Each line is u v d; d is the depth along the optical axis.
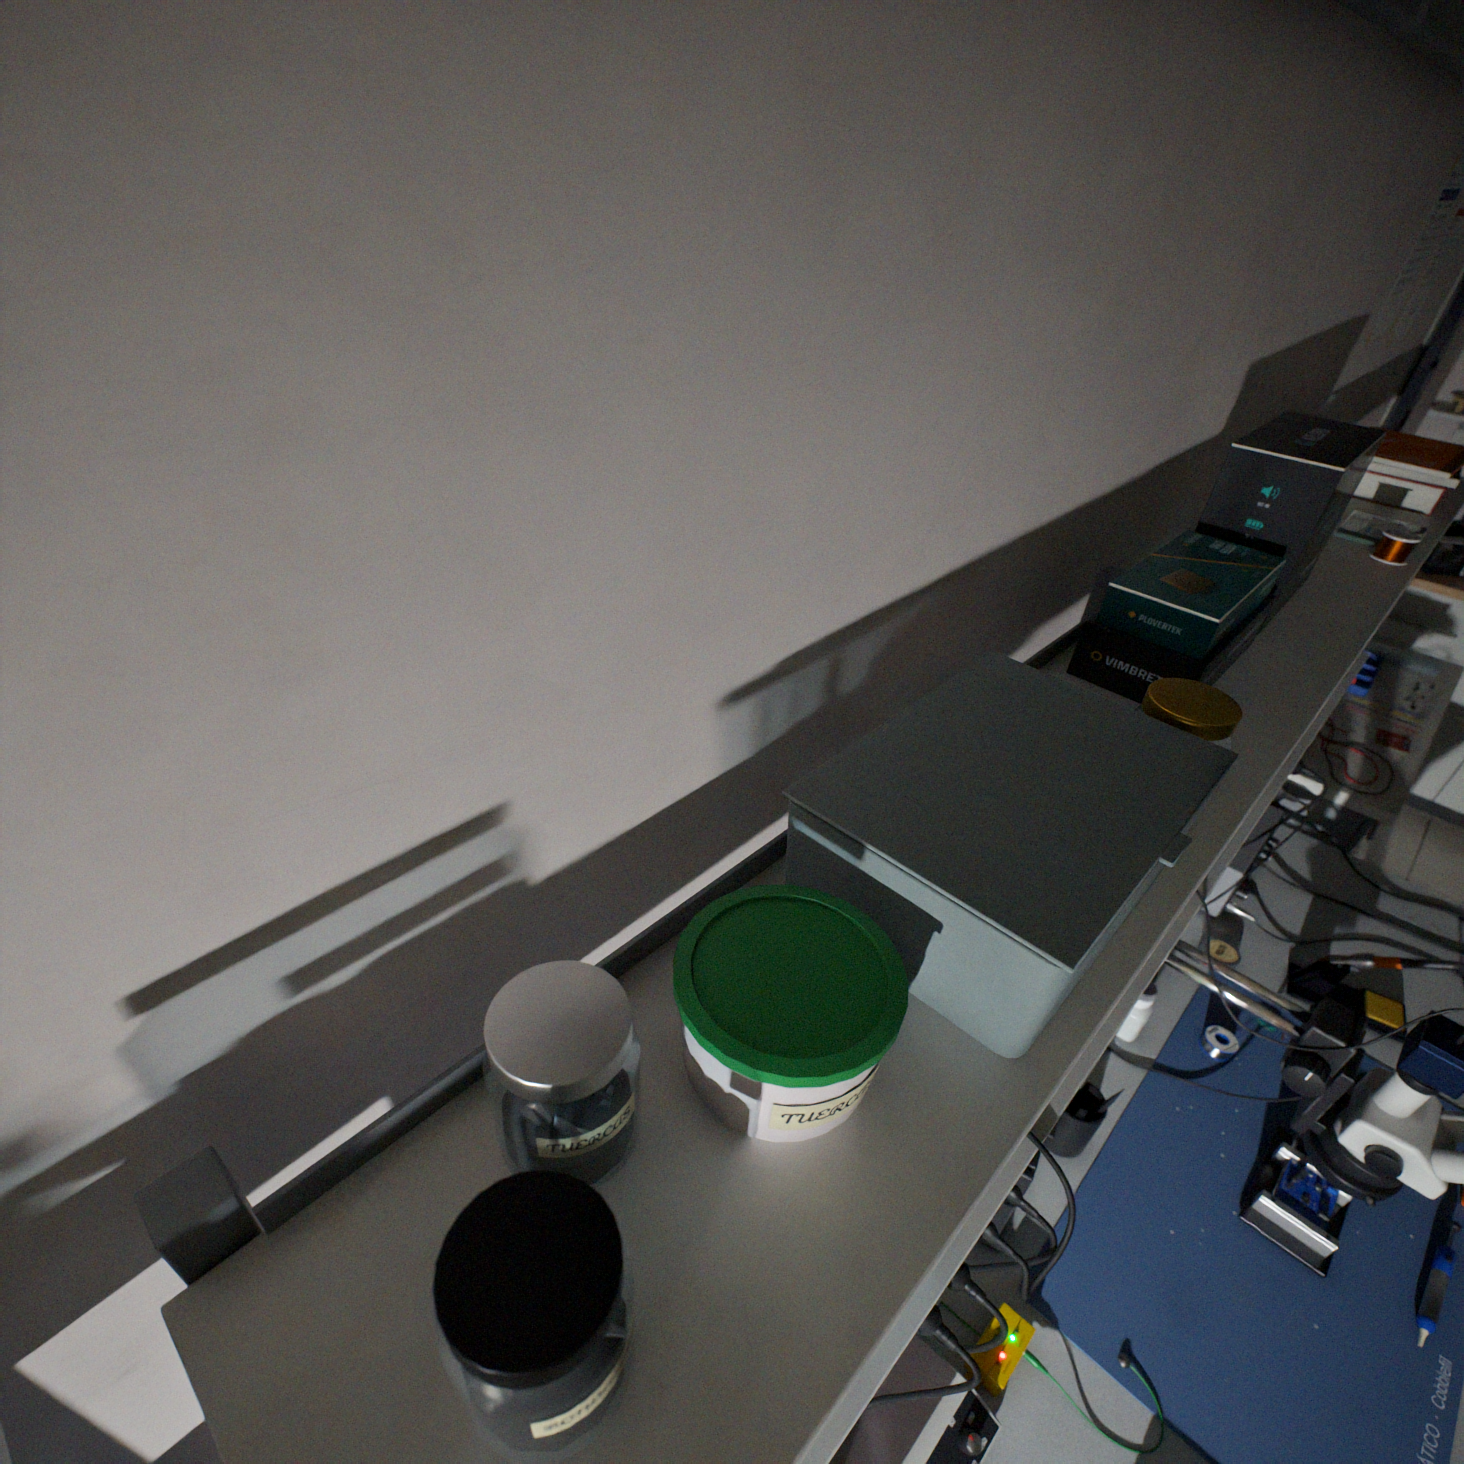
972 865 0.410
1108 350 0.719
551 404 0.340
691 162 0.334
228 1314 0.315
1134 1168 1.135
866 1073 0.362
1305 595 0.919
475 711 0.387
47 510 0.235
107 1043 0.328
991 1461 0.872
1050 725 0.517
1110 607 0.701
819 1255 0.343
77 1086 0.327
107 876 0.297
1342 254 1.134
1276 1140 1.167
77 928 0.298
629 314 0.347
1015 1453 0.879
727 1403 0.301
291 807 0.339
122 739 0.279
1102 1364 0.947
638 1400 0.301
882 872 0.420
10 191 0.201
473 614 0.360
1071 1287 1.010
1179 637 0.672
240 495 0.270
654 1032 0.425
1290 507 0.768
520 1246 0.259
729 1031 0.351
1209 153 0.681
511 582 0.367
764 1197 0.361
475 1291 0.249
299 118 0.235
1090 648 0.723
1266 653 0.801
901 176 0.428
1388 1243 1.073
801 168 0.377
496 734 0.404
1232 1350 0.966
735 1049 0.342
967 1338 0.962
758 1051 0.342
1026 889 0.399
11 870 0.273
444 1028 0.483
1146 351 0.784
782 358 0.427
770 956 0.384
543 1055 0.314
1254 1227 1.071
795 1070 0.336
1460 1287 1.035
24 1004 0.296
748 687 0.551
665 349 0.369
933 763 0.478
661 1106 0.393
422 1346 0.310
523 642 0.389
